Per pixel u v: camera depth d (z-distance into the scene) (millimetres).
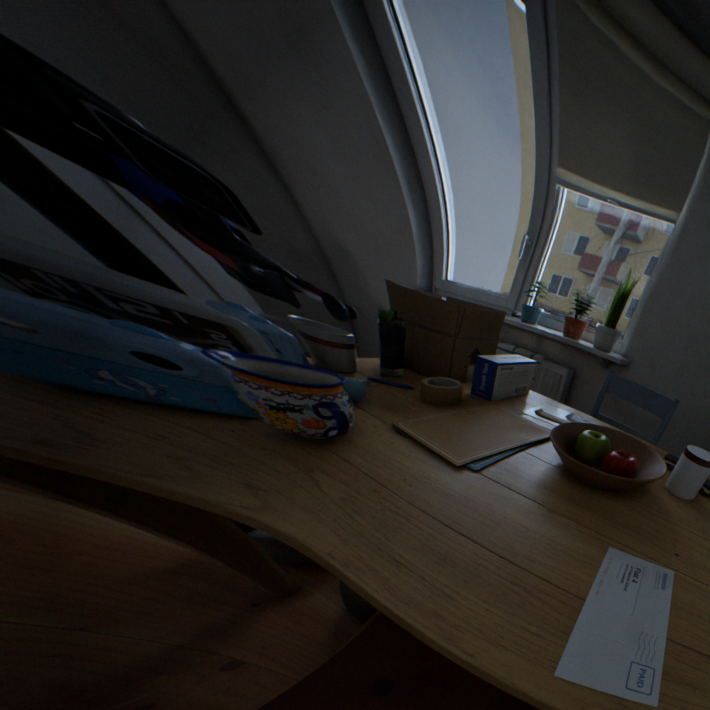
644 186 986
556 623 301
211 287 1021
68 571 601
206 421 291
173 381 279
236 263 329
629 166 961
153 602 585
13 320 247
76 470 230
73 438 236
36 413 246
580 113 929
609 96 897
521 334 1428
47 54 1033
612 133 929
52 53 1036
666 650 329
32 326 250
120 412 268
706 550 537
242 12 1048
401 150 1101
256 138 1211
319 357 482
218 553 516
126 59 1083
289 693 285
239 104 1173
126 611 568
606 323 1260
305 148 1169
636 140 923
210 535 496
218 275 1019
